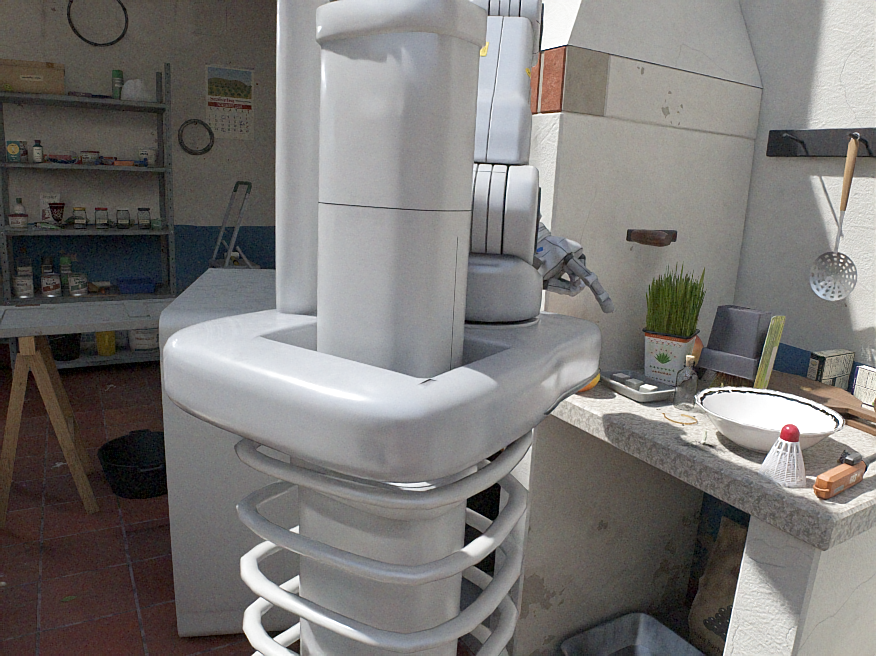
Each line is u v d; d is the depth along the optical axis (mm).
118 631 1654
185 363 548
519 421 534
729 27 1482
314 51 618
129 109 3727
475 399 475
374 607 566
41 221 3632
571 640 1511
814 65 1388
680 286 1334
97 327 2091
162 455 2599
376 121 499
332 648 606
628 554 1611
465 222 536
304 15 606
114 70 3689
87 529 2126
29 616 1680
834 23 1341
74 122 3713
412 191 498
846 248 1362
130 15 3735
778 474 931
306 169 640
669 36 1353
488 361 533
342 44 506
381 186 506
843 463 894
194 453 1499
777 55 1461
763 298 1543
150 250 4084
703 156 1438
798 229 1453
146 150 3841
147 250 4075
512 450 546
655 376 1359
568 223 1279
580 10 1227
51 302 3503
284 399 480
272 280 1966
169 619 1718
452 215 518
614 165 1308
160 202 4040
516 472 1422
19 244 3703
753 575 922
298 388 476
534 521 1412
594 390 1295
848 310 1367
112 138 3835
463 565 504
